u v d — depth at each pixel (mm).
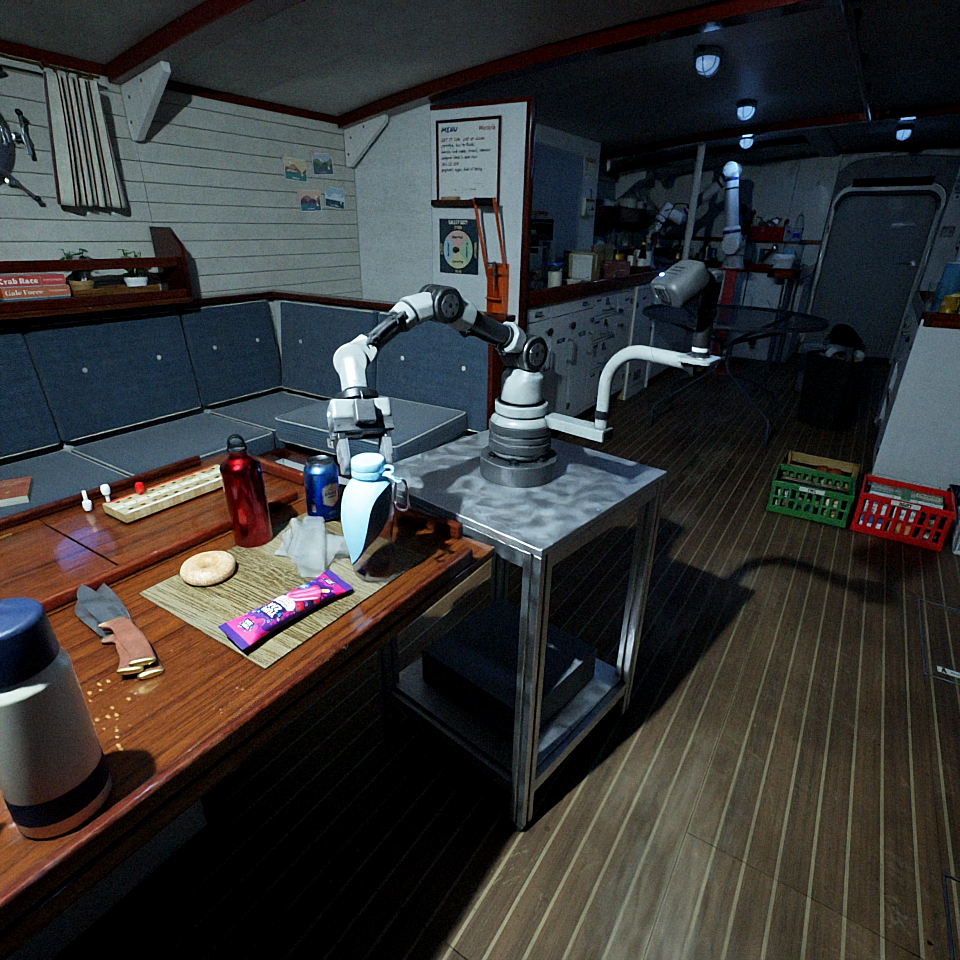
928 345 2937
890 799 1468
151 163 2423
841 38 2539
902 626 2111
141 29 1991
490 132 2808
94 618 869
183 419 2643
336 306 2775
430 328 2498
